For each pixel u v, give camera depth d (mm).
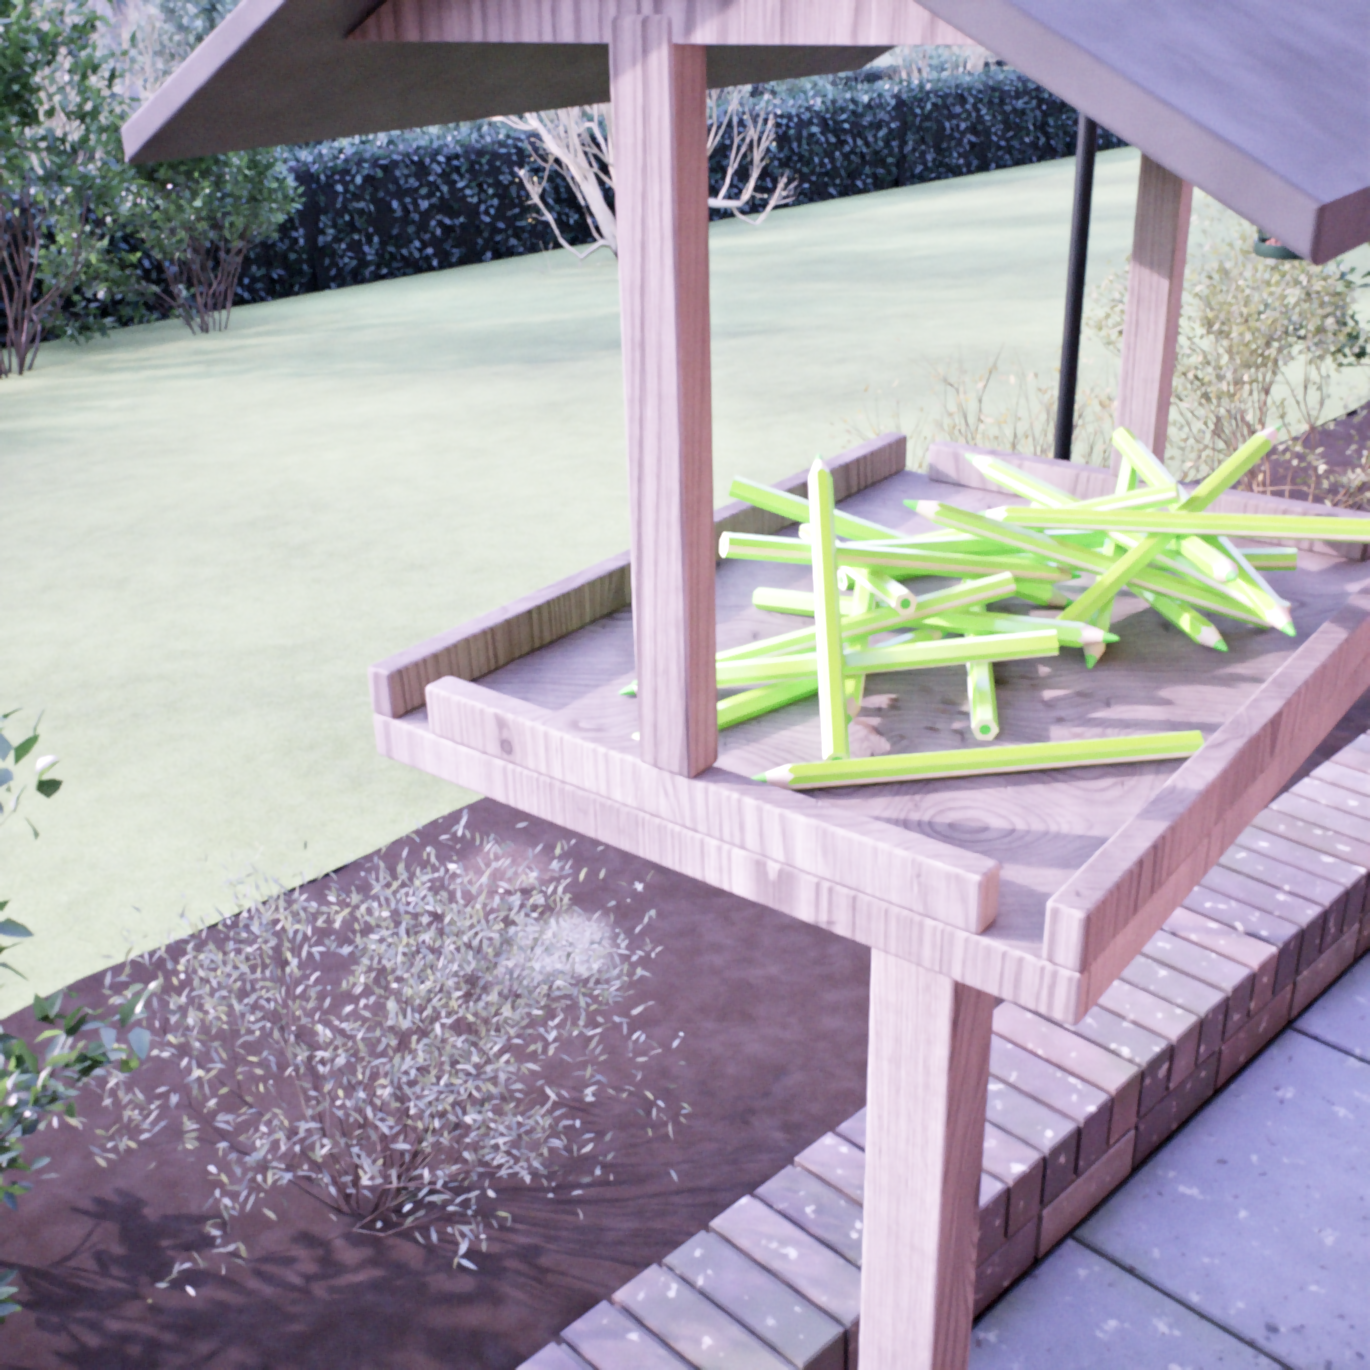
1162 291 791
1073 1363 1819
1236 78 363
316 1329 1889
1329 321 3583
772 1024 2429
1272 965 2259
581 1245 2011
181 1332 1895
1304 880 2419
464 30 490
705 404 498
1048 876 523
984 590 660
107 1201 2098
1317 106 371
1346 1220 2012
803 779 576
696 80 456
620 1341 1646
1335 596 739
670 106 451
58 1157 2198
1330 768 2741
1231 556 692
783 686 645
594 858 2881
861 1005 2448
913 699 650
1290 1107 2210
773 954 2590
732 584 776
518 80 655
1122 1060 2039
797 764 578
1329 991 2449
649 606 527
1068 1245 1985
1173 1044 2084
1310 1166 2102
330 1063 2217
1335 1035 2350
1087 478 855
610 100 747
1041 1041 2079
